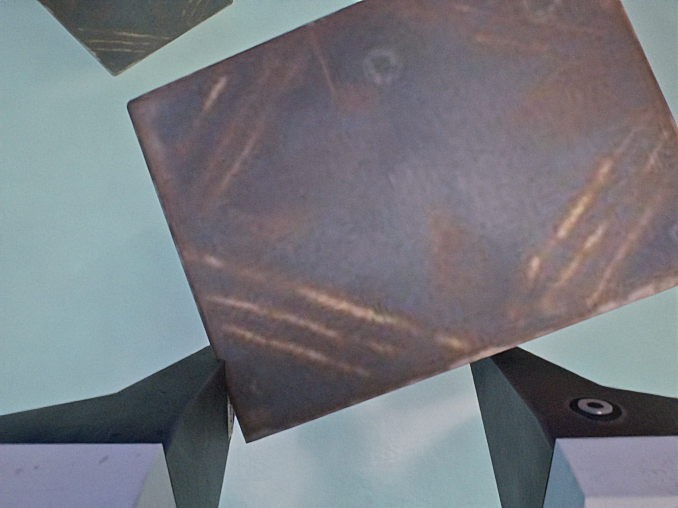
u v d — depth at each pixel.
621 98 0.112
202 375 0.109
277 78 0.120
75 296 0.240
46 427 0.087
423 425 0.239
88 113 0.247
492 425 0.115
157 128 0.123
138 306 0.241
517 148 0.114
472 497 0.237
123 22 0.218
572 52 0.114
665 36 0.254
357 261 0.116
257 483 0.236
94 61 0.248
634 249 0.111
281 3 0.252
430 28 0.117
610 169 0.112
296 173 0.119
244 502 0.235
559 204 0.113
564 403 0.091
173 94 0.123
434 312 0.114
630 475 0.072
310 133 0.119
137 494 0.071
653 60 0.253
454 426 0.239
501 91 0.115
